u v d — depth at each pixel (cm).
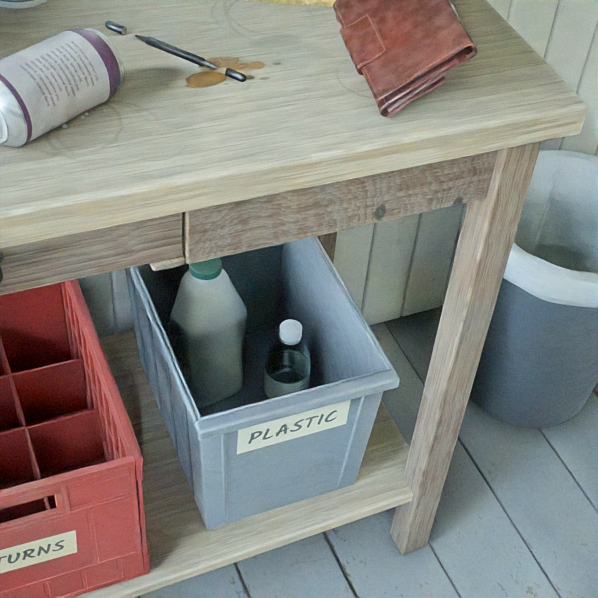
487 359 177.3
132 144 88.3
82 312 132.9
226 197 89.6
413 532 159.9
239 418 123.9
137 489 123.5
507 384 178.1
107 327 165.3
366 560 162.6
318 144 92.3
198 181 86.8
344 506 149.7
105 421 137.6
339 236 175.3
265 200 97.5
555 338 166.0
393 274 189.4
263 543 143.6
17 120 82.1
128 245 93.6
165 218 93.4
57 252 90.4
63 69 84.6
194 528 143.6
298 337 143.7
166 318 158.6
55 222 83.0
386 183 103.5
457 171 107.1
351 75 100.5
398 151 95.3
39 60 83.9
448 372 132.2
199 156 88.6
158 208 86.9
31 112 82.6
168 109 92.4
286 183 91.6
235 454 132.2
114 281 159.1
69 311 146.7
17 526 118.3
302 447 138.0
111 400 125.5
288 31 104.2
